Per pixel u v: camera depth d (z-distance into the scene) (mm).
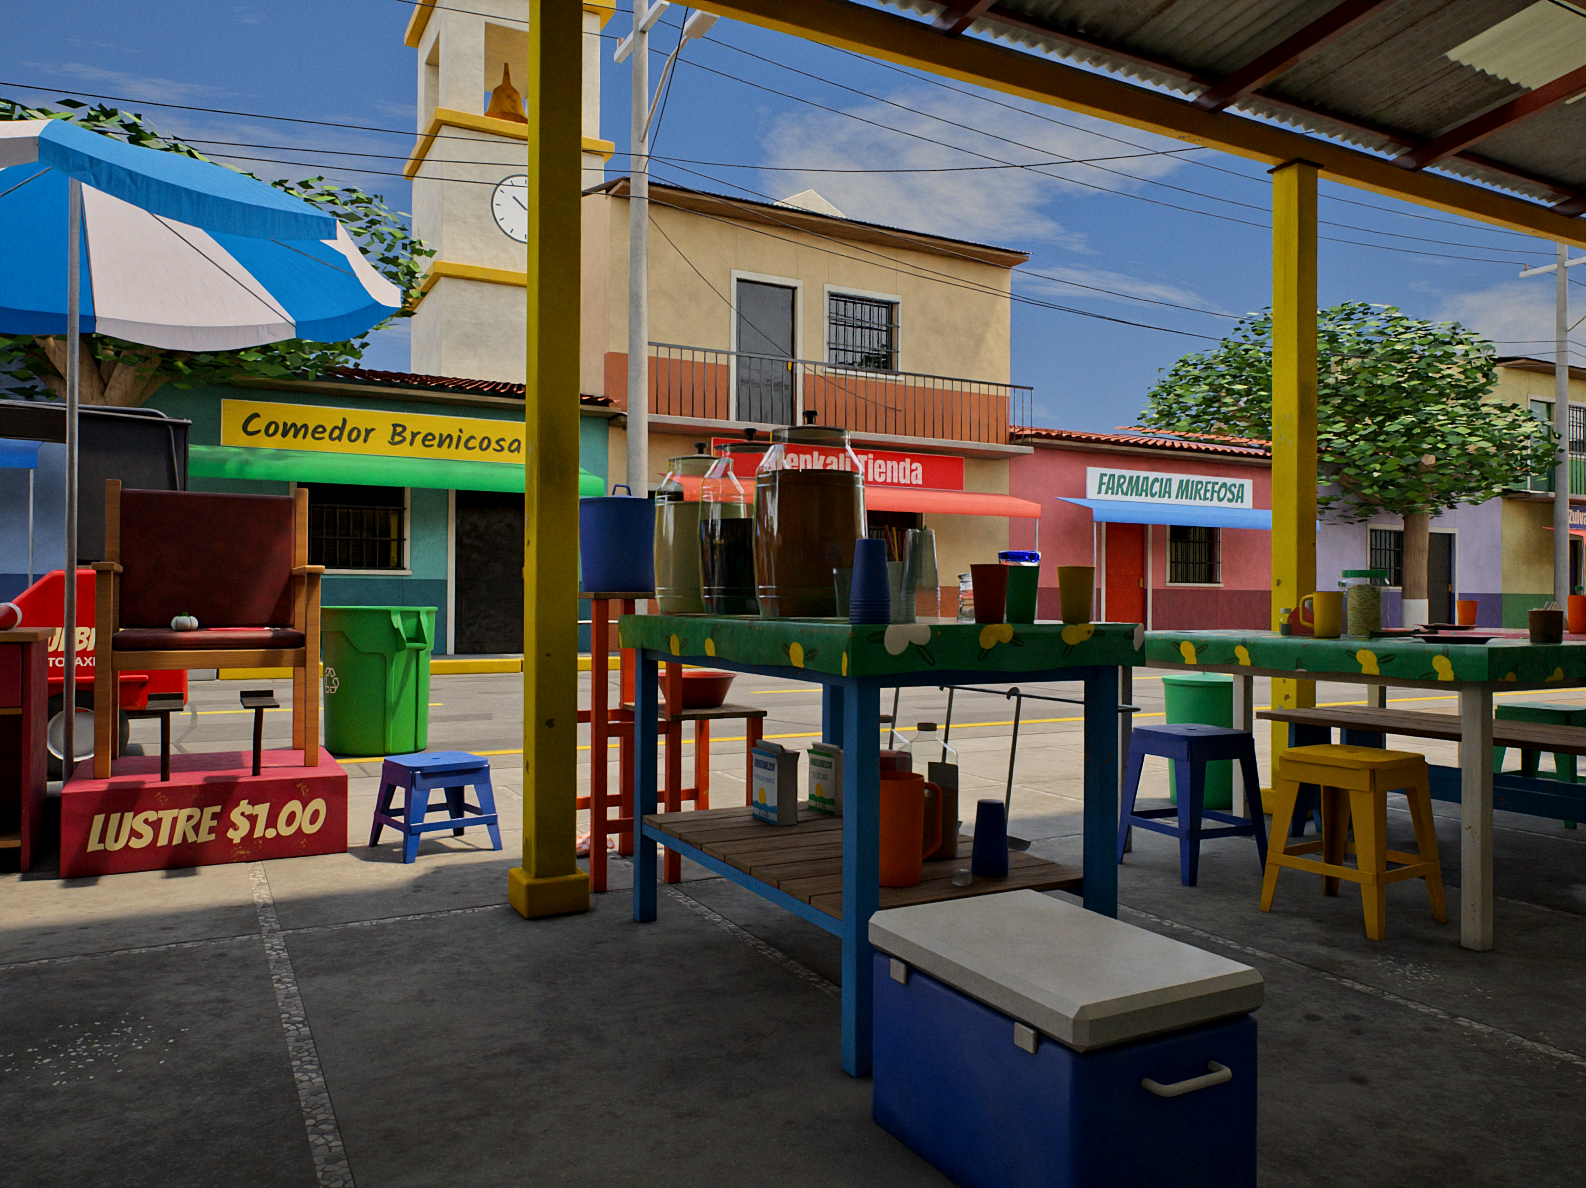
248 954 2660
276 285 4766
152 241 4551
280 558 4246
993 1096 1558
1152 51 4033
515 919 2962
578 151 3054
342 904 3095
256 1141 1751
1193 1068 1500
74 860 3359
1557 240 5373
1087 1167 1418
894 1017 1776
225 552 4160
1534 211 5210
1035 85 3834
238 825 3564
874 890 2012
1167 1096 1431
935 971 1676
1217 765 4574
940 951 1671
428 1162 1689
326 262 4465
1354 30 3972
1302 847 3187
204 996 2380
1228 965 1584
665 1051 2108
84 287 4782
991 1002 1559
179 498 4090
